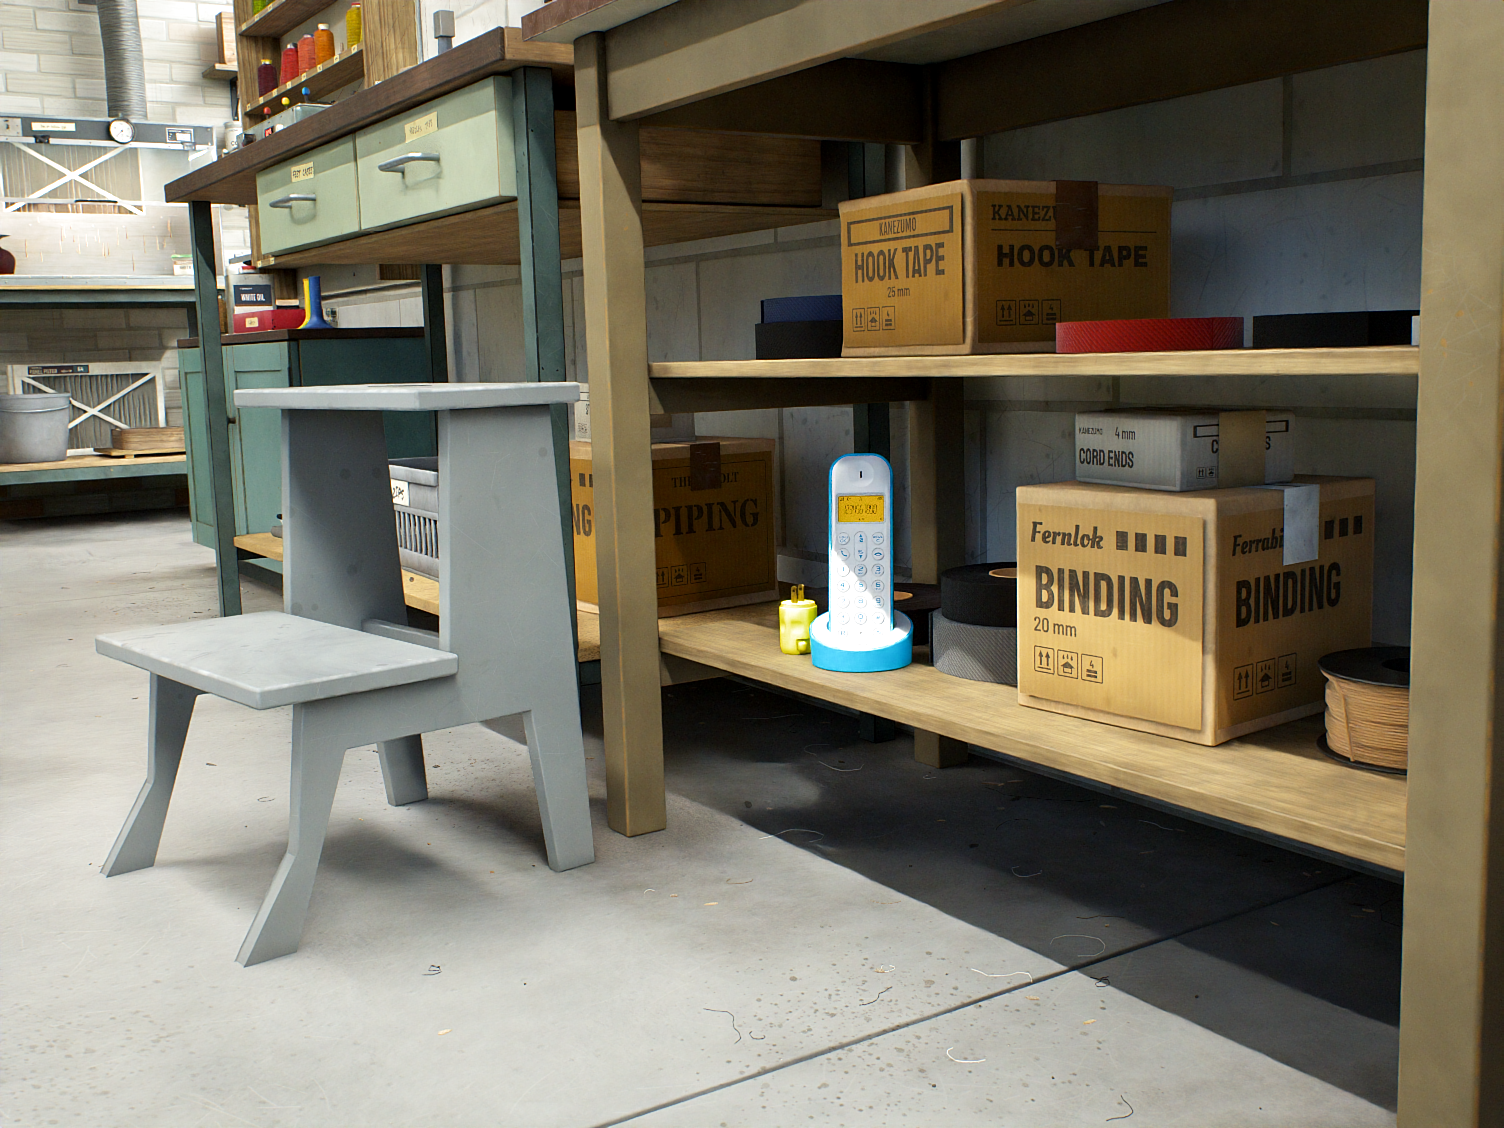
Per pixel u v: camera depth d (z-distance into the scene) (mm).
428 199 1903
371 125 2048
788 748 2039
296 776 1376
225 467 3033
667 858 1609
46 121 4920
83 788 1945
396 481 2480
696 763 1978
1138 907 1431
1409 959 868
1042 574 1275
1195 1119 1039
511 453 1493
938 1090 1090
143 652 1510
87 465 5054
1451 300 807
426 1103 1094
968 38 1664
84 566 4153
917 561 1910
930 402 1858
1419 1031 867
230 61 5658
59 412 5098
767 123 1701
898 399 1839
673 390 1668
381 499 1778
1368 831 959
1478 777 821
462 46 1723
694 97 1451
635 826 1681
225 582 3054
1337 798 1029
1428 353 821
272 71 3976
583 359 2798
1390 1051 1129
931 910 1439
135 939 1425
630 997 1264
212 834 1738
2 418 5014
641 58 1511
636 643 1660
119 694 2502
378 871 1595
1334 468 1485
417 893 1525
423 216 1934
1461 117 793
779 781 1884
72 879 1598
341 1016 1243
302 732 1369
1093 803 1757
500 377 3116
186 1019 1246
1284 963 1293
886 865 1567
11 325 5474
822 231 2145
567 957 1352
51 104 5477
